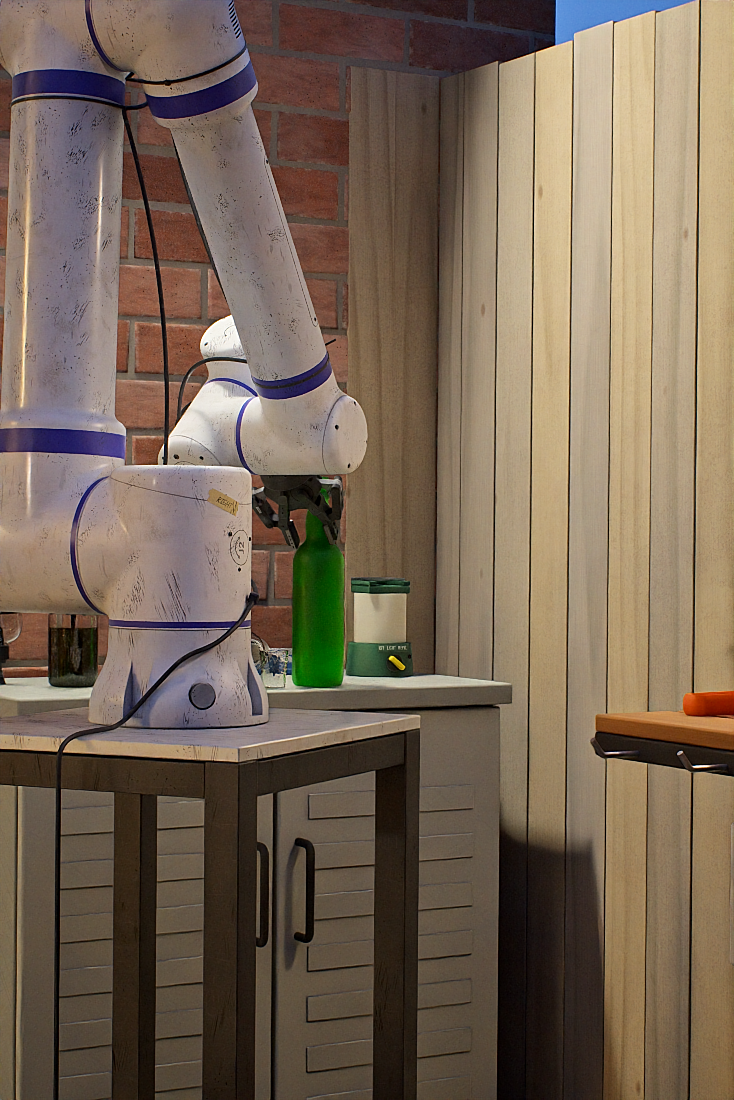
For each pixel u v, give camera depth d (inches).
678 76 119.63
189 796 86.48
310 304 105.16
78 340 97.74
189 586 93.51
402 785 99.82
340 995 120.57
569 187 128.58
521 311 132.85
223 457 109.02
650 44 121.89
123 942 106.17
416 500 140.47
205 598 93.74
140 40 96.48
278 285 103.13
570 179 128.50
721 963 116.22
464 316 138.37
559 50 129.52
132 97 130.51
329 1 137.07
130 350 130.63
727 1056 115.77
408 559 140.22
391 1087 100.11
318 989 120.01
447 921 124.10
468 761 124.68
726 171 116.12
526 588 132.27
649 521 121.82
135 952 105.88
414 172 140.11
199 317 132.79
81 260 97.85
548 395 130.37
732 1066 115.41
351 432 108.07
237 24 97.93
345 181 137.75
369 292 138.57
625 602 123.69
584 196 127.30
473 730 124.83
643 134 122.41
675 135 119.84
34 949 111.76
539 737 131.05
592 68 126.67
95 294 98.25
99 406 98.44
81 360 97.79
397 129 139.45
